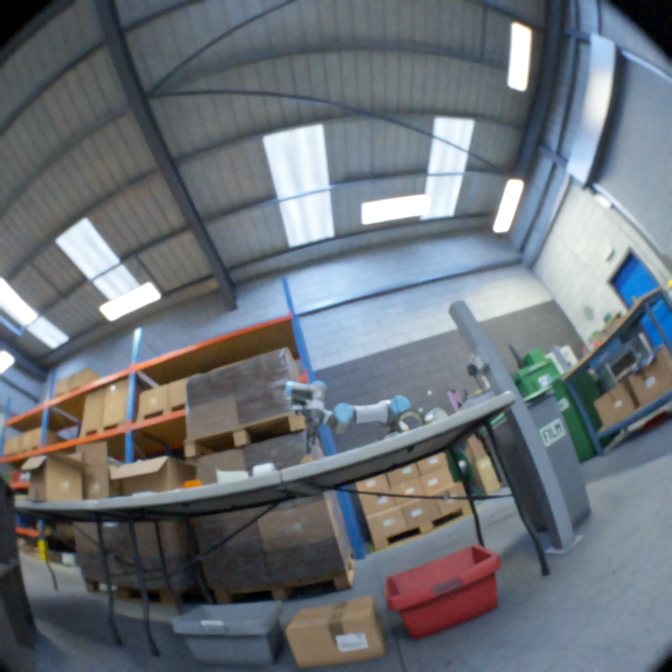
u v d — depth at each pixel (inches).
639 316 51.39
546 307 199.83
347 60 100.95
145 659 18.20
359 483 130.72
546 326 190.35
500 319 198.29
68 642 12.66
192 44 67.77
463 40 82.99
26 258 122.86
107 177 117.14
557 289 196.13
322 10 66.55
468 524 84.02
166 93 82.85
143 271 196.62
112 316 160.46
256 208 179.05
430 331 199.34
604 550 18.15
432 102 132.47
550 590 18.99
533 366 143.46
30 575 40.10
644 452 34.37
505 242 245.44
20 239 107.20
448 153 177.55
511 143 164.27
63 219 121.36
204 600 60.10
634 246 99.53
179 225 175.24
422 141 162.68
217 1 46.27
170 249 190.12
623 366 136.37
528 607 18.45
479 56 93.06
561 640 9.23
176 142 121.12
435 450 59.11
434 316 205.47
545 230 182.11
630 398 50.03
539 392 44.99
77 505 31.53
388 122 145.89
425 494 122.94
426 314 207.10
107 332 236.77
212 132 124.45
